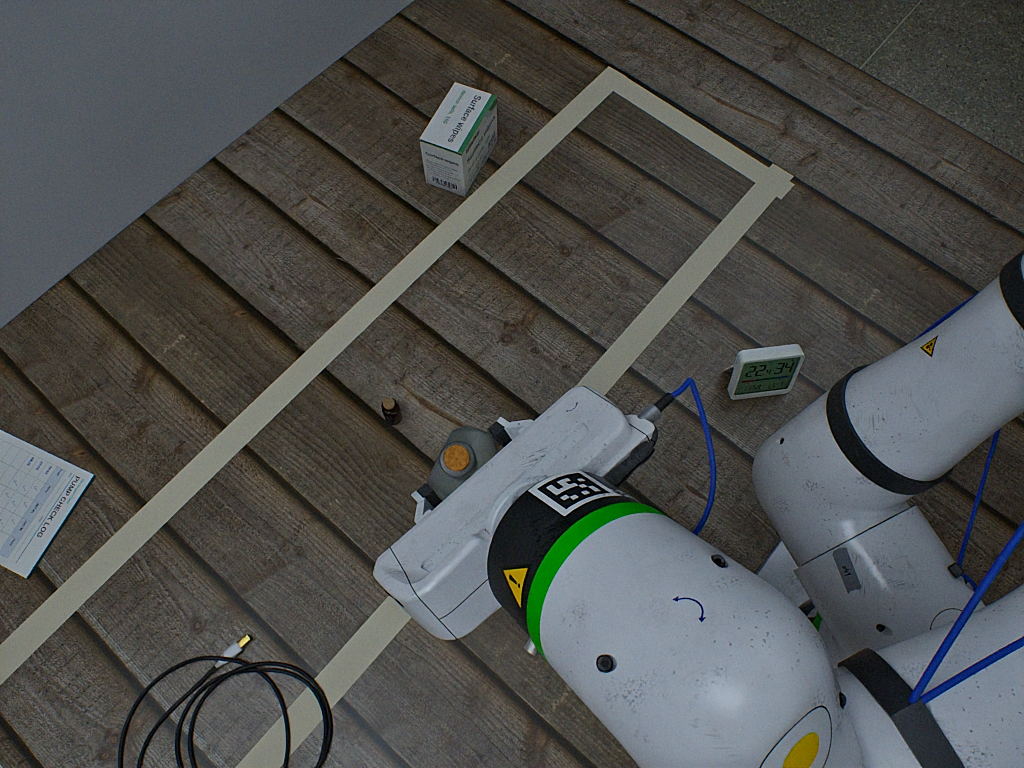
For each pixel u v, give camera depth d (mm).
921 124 1253
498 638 933
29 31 881
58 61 932
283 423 1047
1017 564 964
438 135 1119
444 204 1191
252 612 946
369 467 1021
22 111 935
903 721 382
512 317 1111
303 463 1024
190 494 1007
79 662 922
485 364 1081
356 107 1272
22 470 1015
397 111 1268
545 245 1160
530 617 410
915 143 1237
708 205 1188
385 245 1162
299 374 1076
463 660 923
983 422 614
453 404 1057
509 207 1188
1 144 939
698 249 1156
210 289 1133
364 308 1118
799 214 1181
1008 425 1040
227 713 899
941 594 688
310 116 1265
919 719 381
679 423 1044
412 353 1088
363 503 1001
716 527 986
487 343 1094
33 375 1078
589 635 364
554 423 545
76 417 1052
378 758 880
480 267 1145
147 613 946
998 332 569
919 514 736
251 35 1140
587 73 1300
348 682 913
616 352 1087
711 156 1227
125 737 889
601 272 1140
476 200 1194
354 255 1155
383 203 1193
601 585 372
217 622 941
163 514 996
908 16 2585
